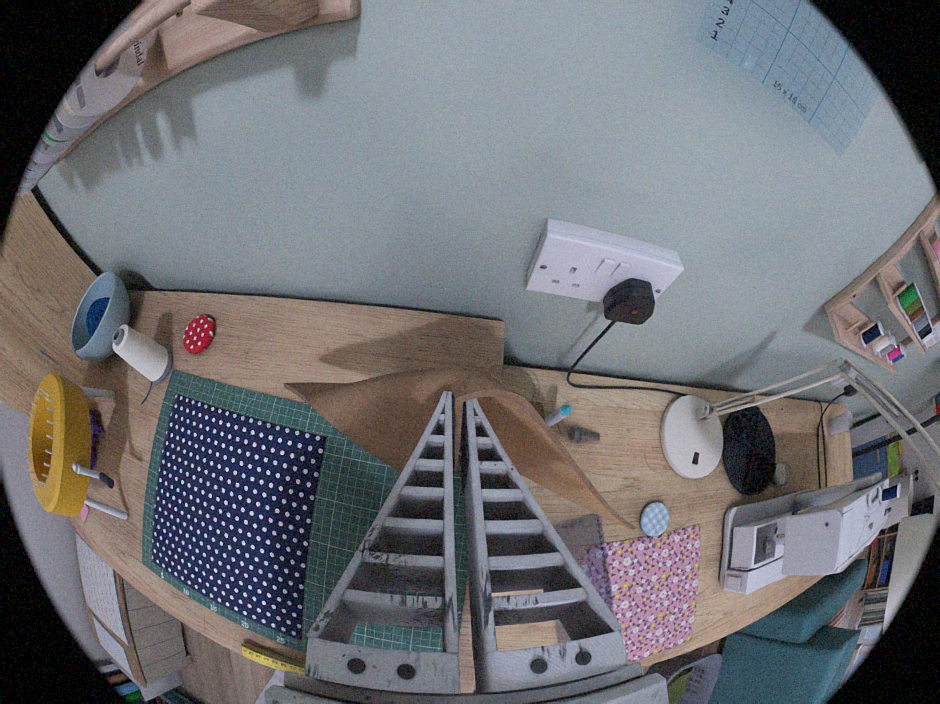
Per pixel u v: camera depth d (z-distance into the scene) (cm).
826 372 48.1
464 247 33.1
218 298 39.1
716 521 47.3
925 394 48.9
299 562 28.0
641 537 45.7
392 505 10.0
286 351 37.4
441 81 16.8
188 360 35.0
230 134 18.5
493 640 6.4
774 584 41.1
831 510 23.2
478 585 8.0
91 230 23.3
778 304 32.5
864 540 18.7
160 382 32.8
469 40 13.8
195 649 65.5
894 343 23.4
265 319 38.7
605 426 52.7
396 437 17.9
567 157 21.9
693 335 43.7
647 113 16.7
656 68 13.2
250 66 13.1
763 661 53.4
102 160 14.0
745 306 34.7
